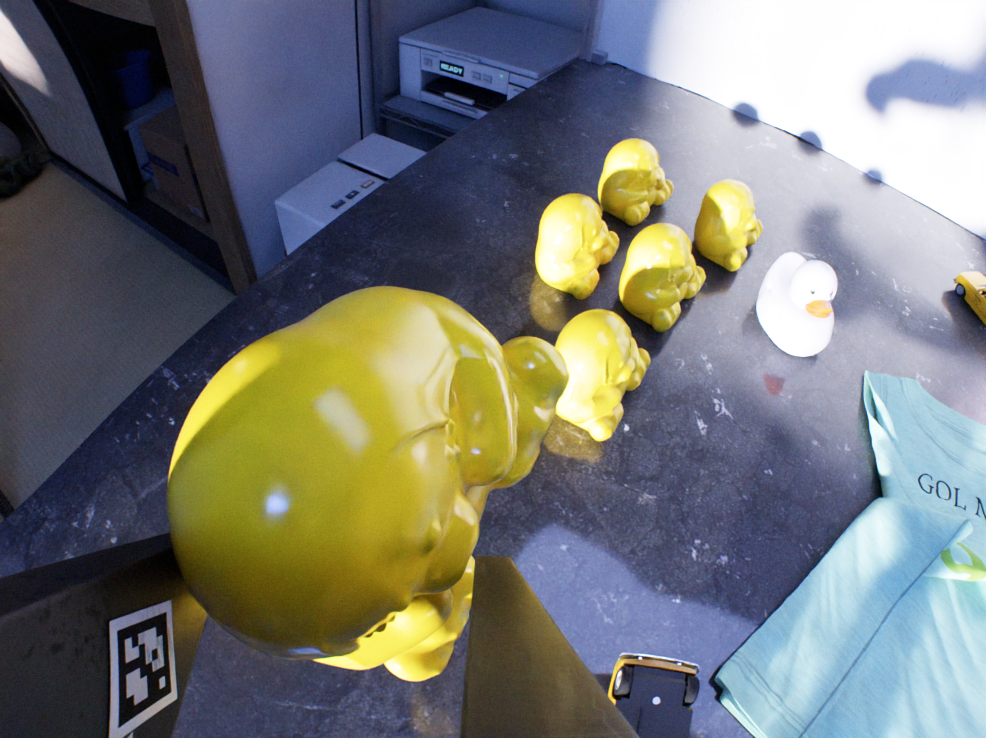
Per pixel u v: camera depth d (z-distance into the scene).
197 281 1.503
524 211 0.548
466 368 0.104
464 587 0.120
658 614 0.323
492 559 0.104
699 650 0.309
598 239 0.458
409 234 0.517
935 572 0.325
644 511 0.366
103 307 1.425
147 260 1.551
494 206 0.550
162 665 0.079
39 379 1.253
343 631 0.081
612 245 0.492
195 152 1.027
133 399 0.389
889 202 0.643
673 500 0.372
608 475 0.381
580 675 0.055
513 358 0.116
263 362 0.080
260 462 0.071
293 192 1.120
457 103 1.277
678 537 0.355
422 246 0.508
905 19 0.525
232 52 0.912
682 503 0.371
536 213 0.547
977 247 0.610
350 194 1.117
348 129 1.323
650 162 0.514
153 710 0.074
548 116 0.673
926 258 0.575
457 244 0.512
